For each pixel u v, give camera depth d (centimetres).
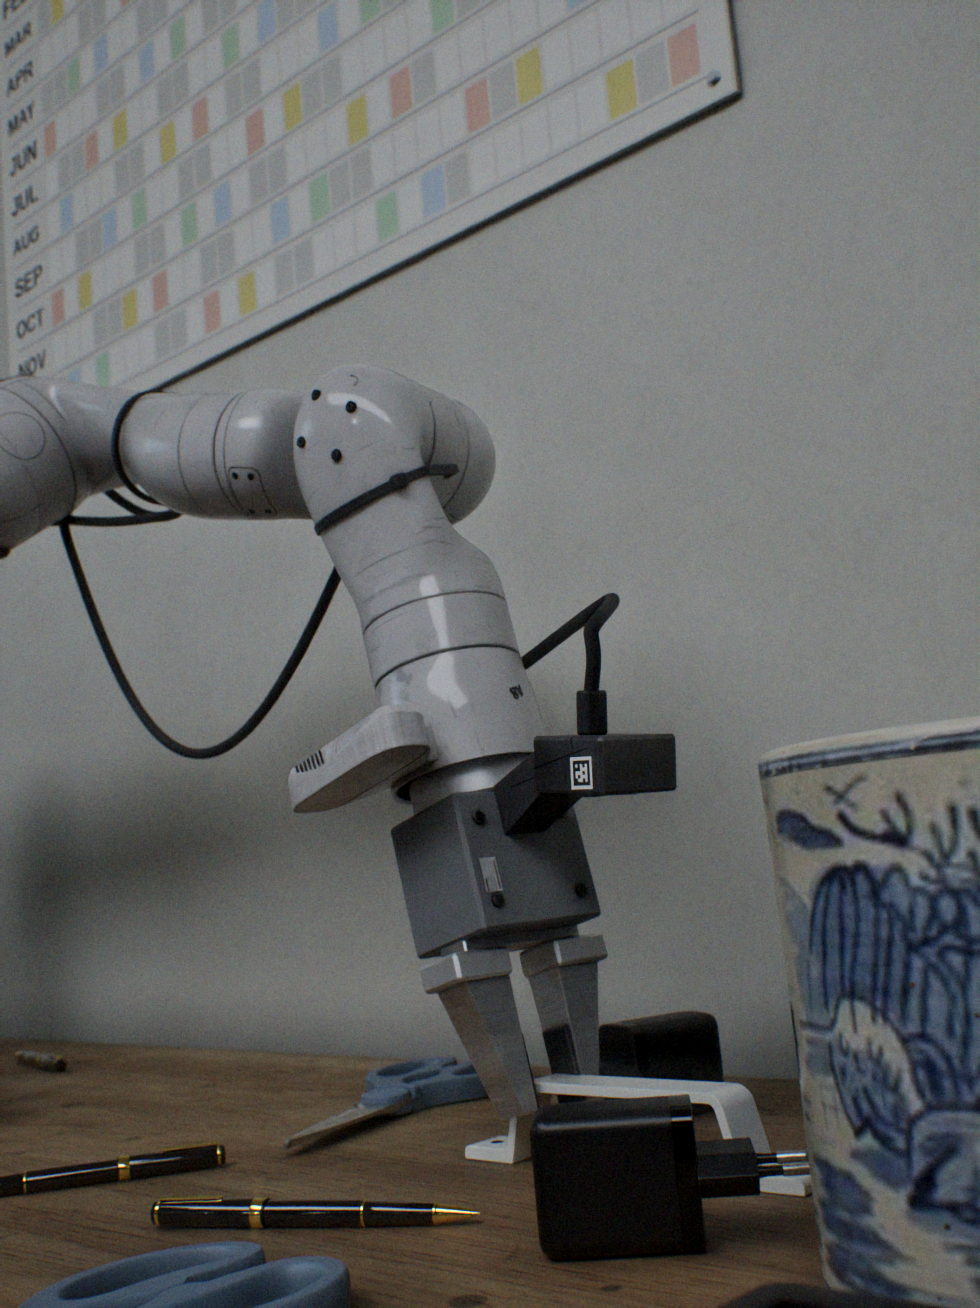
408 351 101.2
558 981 62.2
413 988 98.1
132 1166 64.1
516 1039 59.7
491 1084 59.7
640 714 85.6
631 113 87.2
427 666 63.3
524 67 93.6
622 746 55.8
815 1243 45.4
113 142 128.7
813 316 78.5
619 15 88.2
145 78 125.5
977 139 72.3
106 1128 78.6
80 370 131.0
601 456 88.5
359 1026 101.8
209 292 117.3
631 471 86.9
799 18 80.0
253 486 72.6
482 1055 59.7
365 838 102.2
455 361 97.9
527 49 93.5
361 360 104.7
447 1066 81.7
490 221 96.1
